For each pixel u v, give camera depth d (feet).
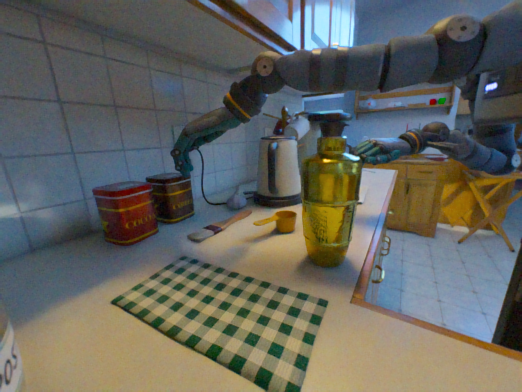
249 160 3.604
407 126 8.492
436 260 6.629
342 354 0.769
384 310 0.952
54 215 1.629
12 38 1.365
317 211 1.146
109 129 1.865
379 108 9.058
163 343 0.829
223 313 0.948
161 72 2.189
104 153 1.854
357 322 0.896
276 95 4.082
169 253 1.474
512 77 1.446
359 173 1.099
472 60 0.939
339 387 0.669
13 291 1.142
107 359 0.774
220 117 1.229
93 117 1.761
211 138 1.452
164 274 1.227
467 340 0.806
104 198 1.506
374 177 3.759
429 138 1.804
